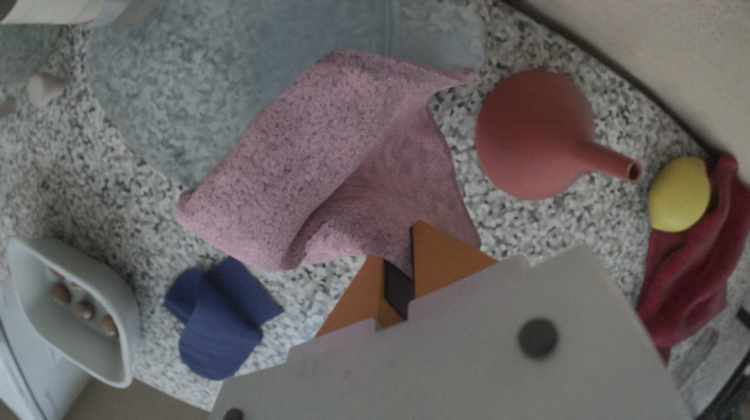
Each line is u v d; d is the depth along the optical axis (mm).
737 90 111
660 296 254
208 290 259
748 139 145
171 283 282
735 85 109
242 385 75
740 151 175
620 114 220
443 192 206
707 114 176
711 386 371
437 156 200
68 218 263
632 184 240
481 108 224
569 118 176
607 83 213
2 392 517
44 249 231
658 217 216
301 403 59
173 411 1128
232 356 305
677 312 233
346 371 60
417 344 56
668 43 136
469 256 89
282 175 89
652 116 219
